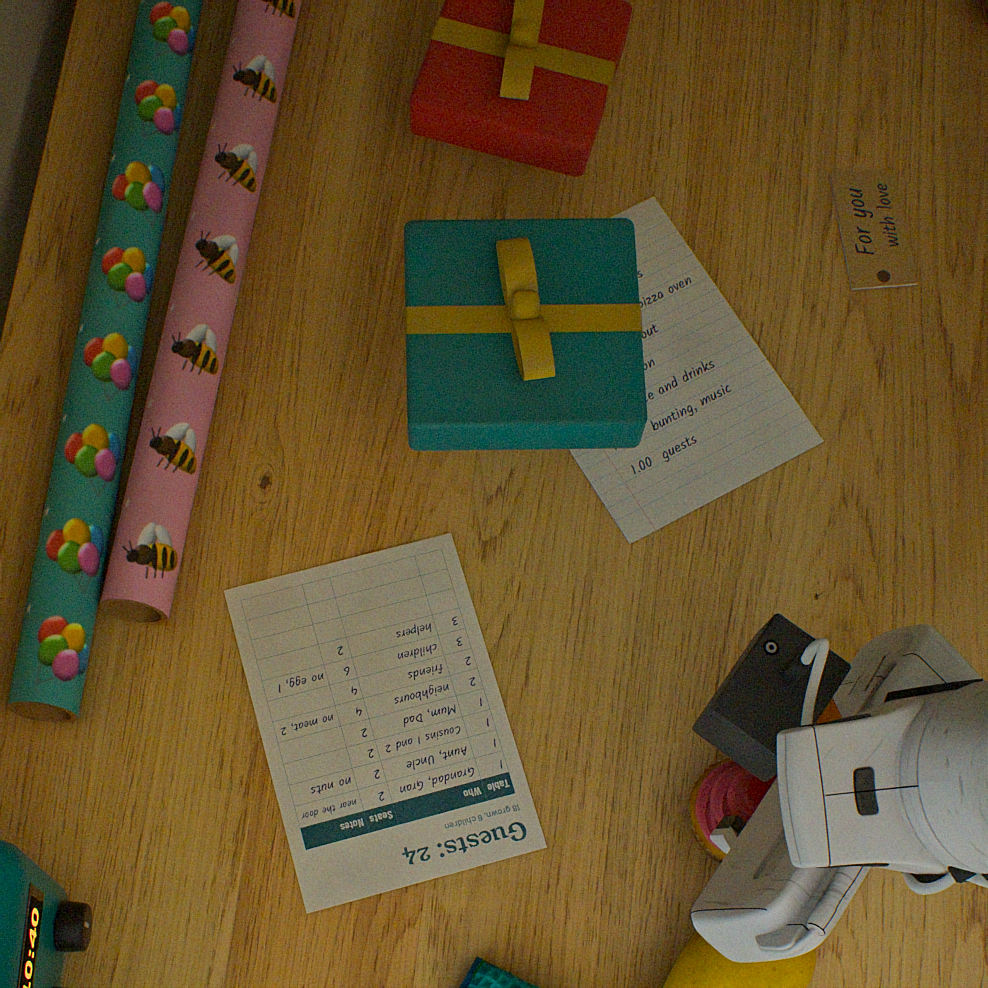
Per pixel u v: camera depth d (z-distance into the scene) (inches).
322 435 39.65
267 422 39.74
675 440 39.69
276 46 41.55
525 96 38.56
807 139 42.47
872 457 39.69
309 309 40.71
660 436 39.72
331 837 36.55
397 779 36.98
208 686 37.65
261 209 41.58
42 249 41.12
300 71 42.88
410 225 36.92
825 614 38.42
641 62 43.13
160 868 36.33
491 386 35.73
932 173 42.21
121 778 36.95
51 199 41.57
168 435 37.90
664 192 41.91
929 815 27.10
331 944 35.87
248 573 38.52
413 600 38.31
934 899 36.37
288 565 38.60
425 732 37.33
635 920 36.13
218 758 37.12
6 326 40.45
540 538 38.91
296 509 39.04
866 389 40.26
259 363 40.23
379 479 39.32
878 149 42.41
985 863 27.09
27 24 43.23
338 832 36.58
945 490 39.45
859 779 27.56
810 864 27.57
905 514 39.24
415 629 38.09
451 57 39.55
